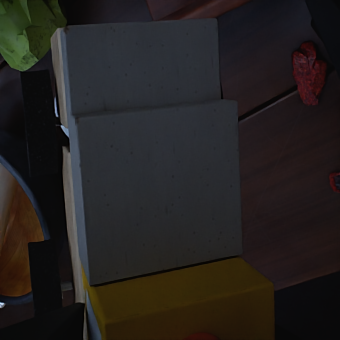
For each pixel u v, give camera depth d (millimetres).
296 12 341
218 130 99
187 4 358
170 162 96
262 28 354
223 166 100
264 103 377
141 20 388
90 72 98
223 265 100
